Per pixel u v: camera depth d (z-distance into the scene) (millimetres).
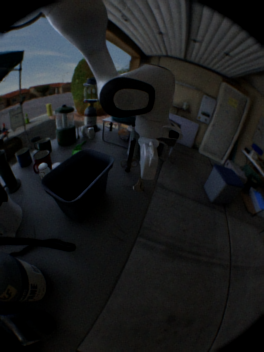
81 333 99
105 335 338
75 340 75
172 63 1846
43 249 250
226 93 1590
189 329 332
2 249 192
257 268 608
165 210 1332
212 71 1431
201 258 901
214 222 1249
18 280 85
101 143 734
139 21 500
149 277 778
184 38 689
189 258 910
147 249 975
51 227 307
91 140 753
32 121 3491
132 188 481
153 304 589
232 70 886
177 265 862
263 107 1281
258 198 1613
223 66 957
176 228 1165
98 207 394
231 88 1430
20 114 2691
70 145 678
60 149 633
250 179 1859
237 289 515
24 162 463
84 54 160
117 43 1158
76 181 388
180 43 884
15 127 2707
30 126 3023
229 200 1463
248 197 1732
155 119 246
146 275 791
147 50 1472
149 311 540
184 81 2059
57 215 342
